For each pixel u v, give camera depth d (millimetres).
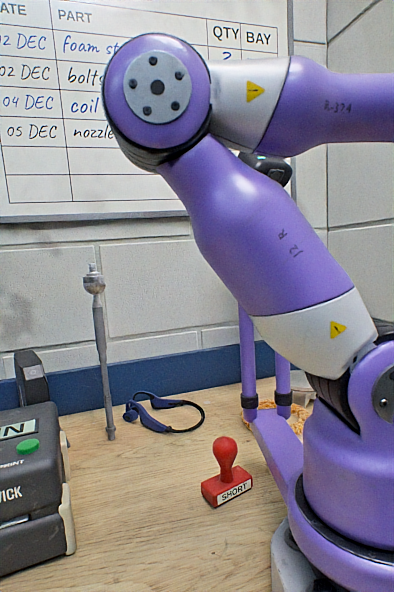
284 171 540
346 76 199
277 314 207
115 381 688
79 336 678
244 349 409
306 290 198
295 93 187
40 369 508
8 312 635
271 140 203
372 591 210
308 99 188
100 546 357
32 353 577
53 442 369
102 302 686
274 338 219
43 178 614
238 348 758
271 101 188
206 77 184
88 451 537
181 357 722
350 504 222
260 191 194
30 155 604
